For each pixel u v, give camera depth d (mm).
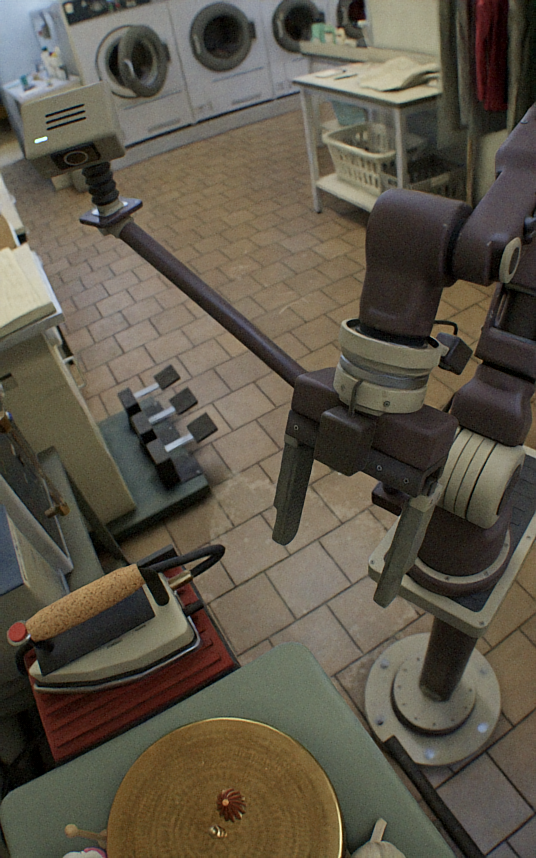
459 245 298
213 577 1719
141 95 4174
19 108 4488
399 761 1120
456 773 1203
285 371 634
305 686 575
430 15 2431
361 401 350
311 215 3394
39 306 1198
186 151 4777
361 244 3040
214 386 2365
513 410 449
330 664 1466
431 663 1103
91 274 3308
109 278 3225
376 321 338
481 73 1798
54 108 472
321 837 396
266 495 1918
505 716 1278
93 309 2996
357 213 3327
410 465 347
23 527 943
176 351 2586
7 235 1570
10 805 509
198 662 627
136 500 1898
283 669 593
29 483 1059
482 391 466
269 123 5029
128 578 569
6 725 1263
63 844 478
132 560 1806
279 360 632
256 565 1728
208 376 2419
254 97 4983
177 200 3928
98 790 517
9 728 1269
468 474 461
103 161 512
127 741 554
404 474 351
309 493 1895
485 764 1204
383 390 342
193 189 4036
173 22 4185
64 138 470
